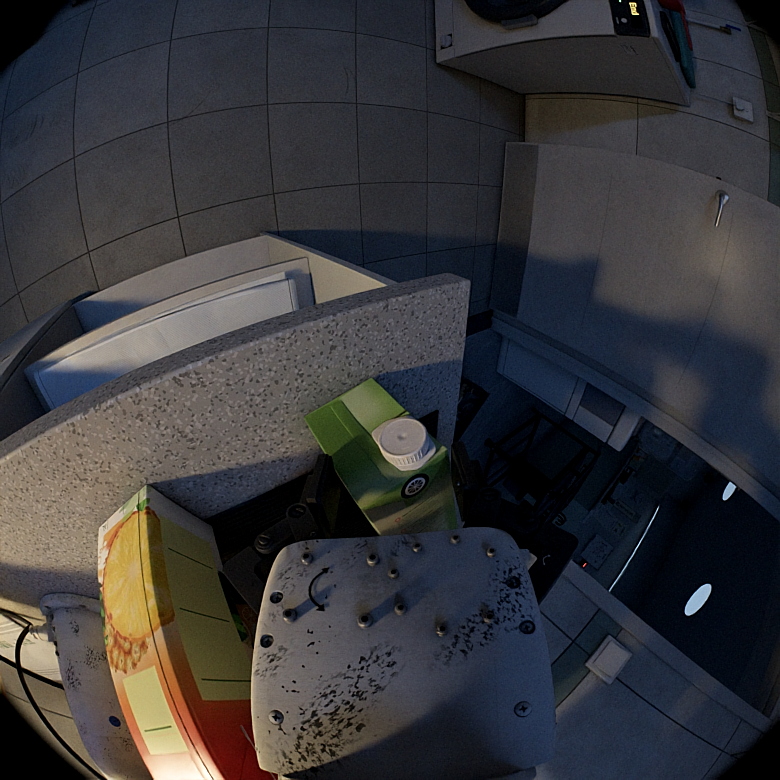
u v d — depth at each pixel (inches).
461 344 11.24
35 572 3.77
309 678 2.29
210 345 6.64
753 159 14.64
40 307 17.88
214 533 8.40
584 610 18.38
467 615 3.02
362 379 9.26
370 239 41.94
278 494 9.34
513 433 100.52
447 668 2.38
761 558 39.61
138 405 5.45
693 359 32.32
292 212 33.62
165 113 17.76
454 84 33.79
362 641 2.77
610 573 145.72
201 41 14.05
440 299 9.52
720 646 29.93
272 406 7.82
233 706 2.99
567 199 40.97
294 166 30.46
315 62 23.22
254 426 7.75
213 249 27.06
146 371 5.80
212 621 4.78
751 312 22.30
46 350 13.35
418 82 31.22
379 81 28.75
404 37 25.45
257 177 28.72
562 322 51.09
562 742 9.15
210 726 2.13
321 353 7.97
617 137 32.49
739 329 24.64
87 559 5.44
